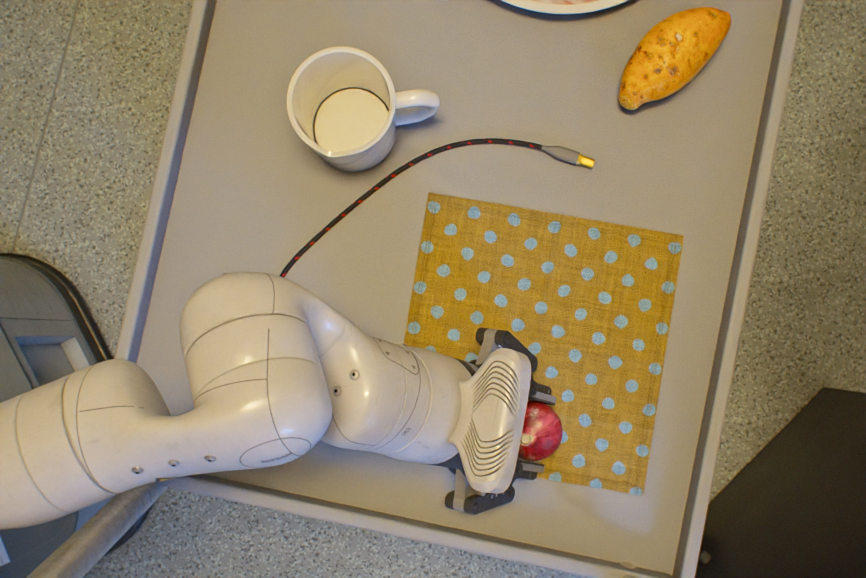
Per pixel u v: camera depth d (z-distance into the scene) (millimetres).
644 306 785
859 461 1101
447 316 784
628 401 781
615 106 794
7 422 483
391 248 788
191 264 787
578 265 786
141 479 491
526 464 730
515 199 790
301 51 796
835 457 1161
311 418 474
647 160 792
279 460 485
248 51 796
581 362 782
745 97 794
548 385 782
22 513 486
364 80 762
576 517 777
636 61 757
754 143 792
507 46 796
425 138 793
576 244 787
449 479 779
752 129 793
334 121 787
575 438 780
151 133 1418
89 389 482
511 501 778
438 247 787
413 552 1389
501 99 794
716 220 789
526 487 779
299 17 797
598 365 782
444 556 1388
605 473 778
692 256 788
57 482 478
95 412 476
